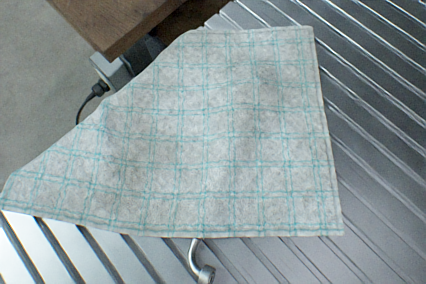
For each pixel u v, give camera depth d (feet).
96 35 2.537
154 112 2.239
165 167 2.080
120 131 2.190
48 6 5.941
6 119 5.049
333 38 2.445
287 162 2.064
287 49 2.406
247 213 1.942
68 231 1.956
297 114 2.194
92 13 2.627
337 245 1.871
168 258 1.875
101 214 1.973
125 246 1.910
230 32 2.487
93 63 2.962
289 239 1.903
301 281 1.804
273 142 2.118
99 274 1.855
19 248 1.962
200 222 1.887
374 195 1.975
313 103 2.223
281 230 1.903
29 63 5.453
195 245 1.860
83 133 2.183
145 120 2.217
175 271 1.847
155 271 1.885
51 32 5.698
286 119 2.180
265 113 2.170
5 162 4.767
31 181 2.073
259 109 2.166
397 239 1.872
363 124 2.161
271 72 2.296
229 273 1.833
